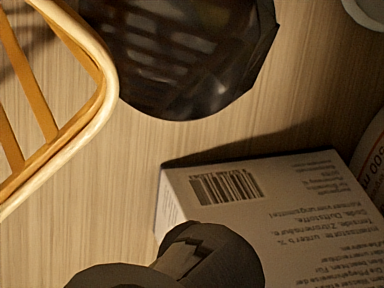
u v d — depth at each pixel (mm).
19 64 253
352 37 347
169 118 278
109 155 344
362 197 351
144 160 351
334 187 354
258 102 352
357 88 363
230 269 132
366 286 313
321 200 347
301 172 360
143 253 381
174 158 355
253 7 254
